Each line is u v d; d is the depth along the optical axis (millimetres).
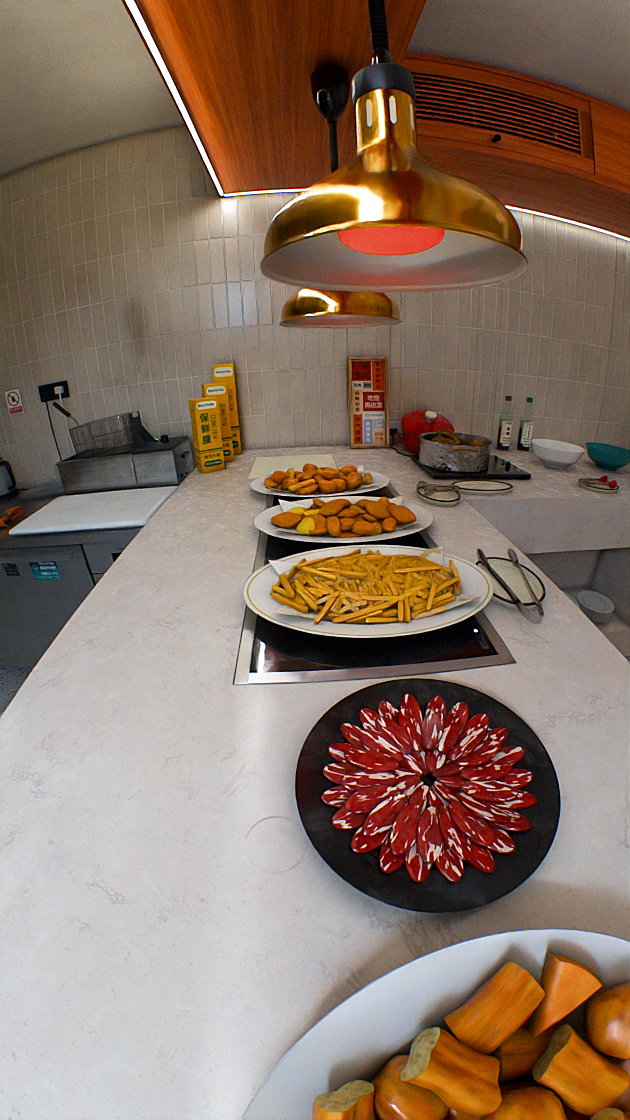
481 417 1717
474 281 416
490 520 1110
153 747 387
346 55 457
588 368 1574
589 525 1126
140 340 1509
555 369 1587
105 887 240
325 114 572
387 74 223
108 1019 140
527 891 223
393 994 148
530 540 1148
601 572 1599
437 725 381
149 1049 126
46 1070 93
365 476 1166
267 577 672
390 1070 103
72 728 402
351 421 1650
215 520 989
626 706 380
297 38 404
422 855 255
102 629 585
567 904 203
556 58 521
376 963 191
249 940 211
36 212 1156
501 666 478
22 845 260
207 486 1268
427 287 470
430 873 242
